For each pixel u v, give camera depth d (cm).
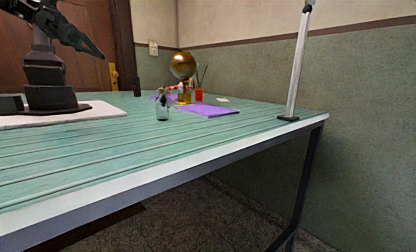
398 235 87.7
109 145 38.9
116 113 62.8
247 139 46.9
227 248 118.0
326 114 83.6
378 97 82.4
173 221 138.0
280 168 126.5
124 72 156.6
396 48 75.6
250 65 127.0
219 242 122.0
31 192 23.6
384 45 77.9
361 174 93.0
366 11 79.8
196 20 156.5
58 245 116.6
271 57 114.7
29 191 23.8
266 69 118.9
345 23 85.5
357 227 99.4
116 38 148.6
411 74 74.1
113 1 138.8
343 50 88.0
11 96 55.0
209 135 47.3
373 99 83.7
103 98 103.9
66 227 25.5
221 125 56.9
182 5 165.6
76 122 55.0
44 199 22.4
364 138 89.0
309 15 56.2
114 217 139.3
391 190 85.9
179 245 119.0
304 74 102.7
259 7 113.8
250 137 47.5
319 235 115.9
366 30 80.9
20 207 21.0
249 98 133.4
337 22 87.5
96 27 143.1
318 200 111.7
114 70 158.5
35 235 23.4
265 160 134.4
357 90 87.2
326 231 112.1
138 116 64.8
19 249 22.8
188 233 128.1
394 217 87.3
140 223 135.2
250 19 119.8
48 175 27.4
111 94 122.6
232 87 142.9
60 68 61.0
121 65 153.6
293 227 107.6
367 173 91.1
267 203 141.2
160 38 169.0
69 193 23.7
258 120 64.9
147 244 119.0
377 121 84.3
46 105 58.7
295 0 98.5
